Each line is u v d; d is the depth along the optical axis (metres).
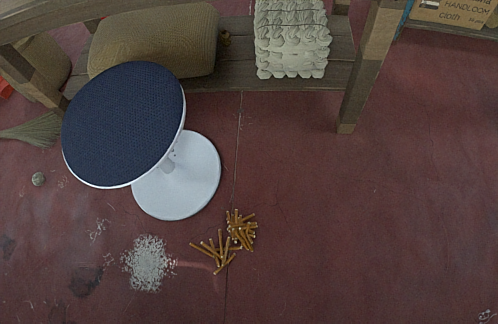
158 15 0.856
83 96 0.657
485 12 0.948
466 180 0.953
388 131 1.052
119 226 1.002
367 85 0.773
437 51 1.185
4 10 0.501
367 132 1.058
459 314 0.787
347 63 0.940
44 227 1.023
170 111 0.625
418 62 1.165
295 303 0.865
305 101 1.127
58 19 0.564
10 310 0.897
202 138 1.070
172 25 0.835
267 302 0.873
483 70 1.131
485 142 1.000
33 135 1.183
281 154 1.053
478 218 0.897
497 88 1.090
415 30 1.241
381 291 0.851
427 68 1.150
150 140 0.611
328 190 0.990
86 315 0.886
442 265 0.856
